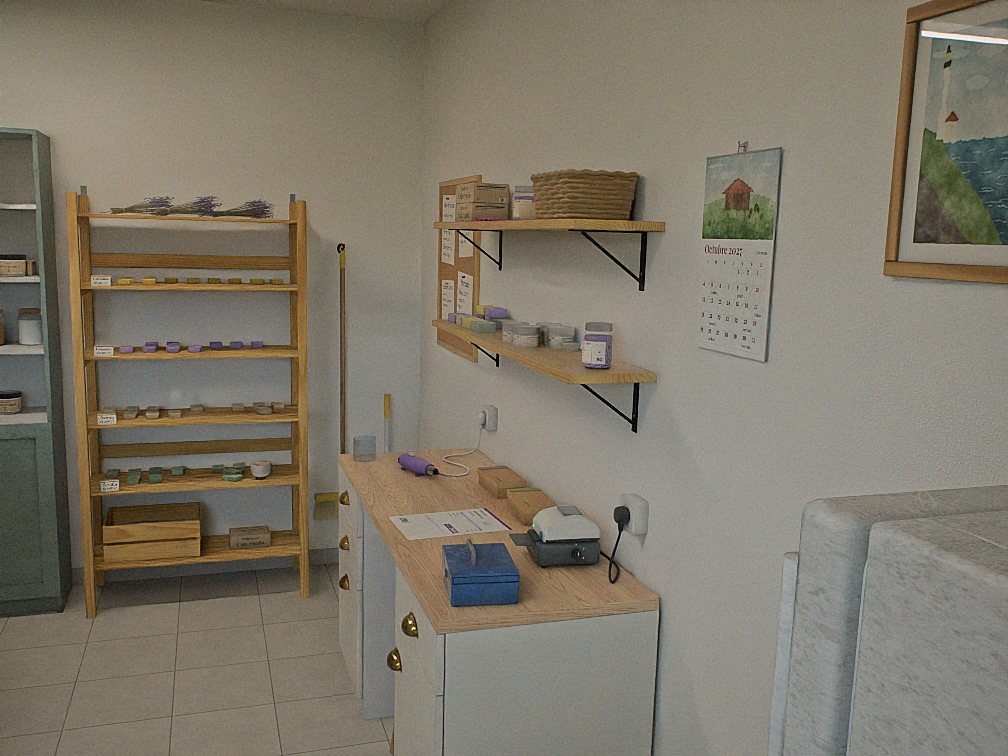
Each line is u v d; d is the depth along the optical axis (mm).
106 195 3888
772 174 1631
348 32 4084
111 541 3782
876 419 1405
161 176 3943
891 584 484
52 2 3712
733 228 1756
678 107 1967
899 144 1322
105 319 3966
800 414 1586
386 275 4314
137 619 3751
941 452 1282
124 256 3923
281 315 4194
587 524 2228
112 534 3779
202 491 4212
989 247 1184
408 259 4334
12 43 3692
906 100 1307
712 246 1830
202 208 3761
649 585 2151
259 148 4047
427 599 2018
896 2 1344
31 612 3787
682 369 1977
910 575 471
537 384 2852
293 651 3506
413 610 2127
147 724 2963
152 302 4014
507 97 3066
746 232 1714
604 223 1985
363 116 4163
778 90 1624
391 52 4156
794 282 1593
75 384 3587
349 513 3082
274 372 4226
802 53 1557
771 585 1680
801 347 1579
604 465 2381
